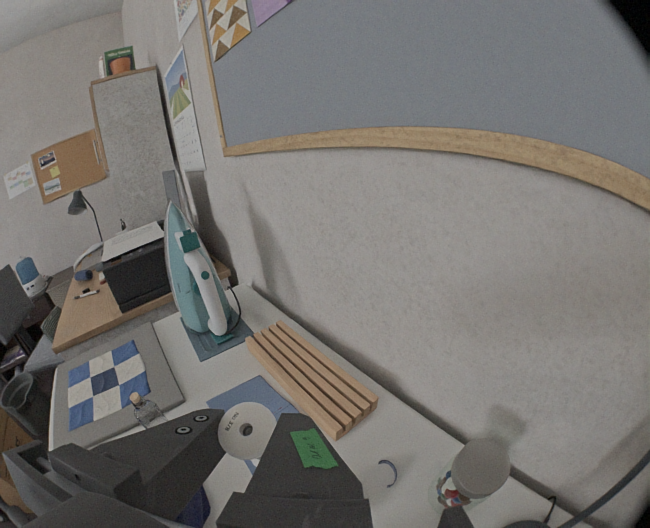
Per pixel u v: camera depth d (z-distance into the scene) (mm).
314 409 351
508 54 94
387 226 308
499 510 161
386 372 413
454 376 288
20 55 874
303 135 329
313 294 522
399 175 262
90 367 503
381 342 399
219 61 417
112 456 72
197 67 544
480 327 237
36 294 1449
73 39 1114
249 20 292
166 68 742
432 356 314
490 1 72
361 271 381
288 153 410
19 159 1304
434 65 152
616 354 89
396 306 345
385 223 309
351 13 177
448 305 269
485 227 200
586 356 123
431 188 236
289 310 646
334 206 375
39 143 1368
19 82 1007
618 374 84
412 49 158
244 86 391
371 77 210
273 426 113
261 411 120
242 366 487
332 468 72
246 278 822
